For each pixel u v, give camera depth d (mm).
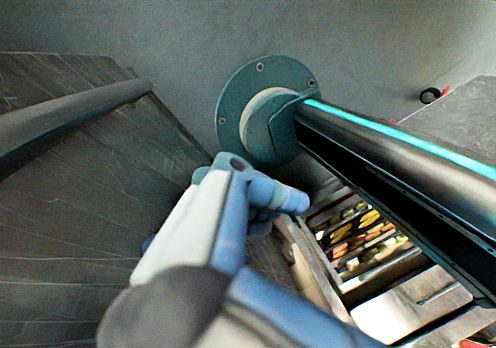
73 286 73
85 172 109
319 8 487
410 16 588
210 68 504
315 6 481
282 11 465
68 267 75
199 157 365
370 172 325
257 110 516
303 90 613
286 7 461
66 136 67
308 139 533
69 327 64
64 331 62
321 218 858
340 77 672
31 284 61
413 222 275
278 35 503
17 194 71
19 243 64
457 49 768
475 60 863
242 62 522
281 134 592
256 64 502
